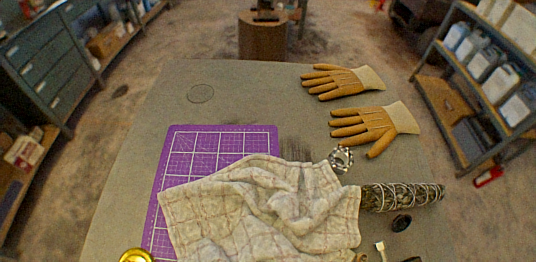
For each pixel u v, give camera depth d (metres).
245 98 0.493
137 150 0.390
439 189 0.323
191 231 0.291
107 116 1.506
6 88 0.912
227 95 0.497
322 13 2.913
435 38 1.544
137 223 0.302
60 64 1.156
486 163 1.230
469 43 1.186
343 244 0.272
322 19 2.762
